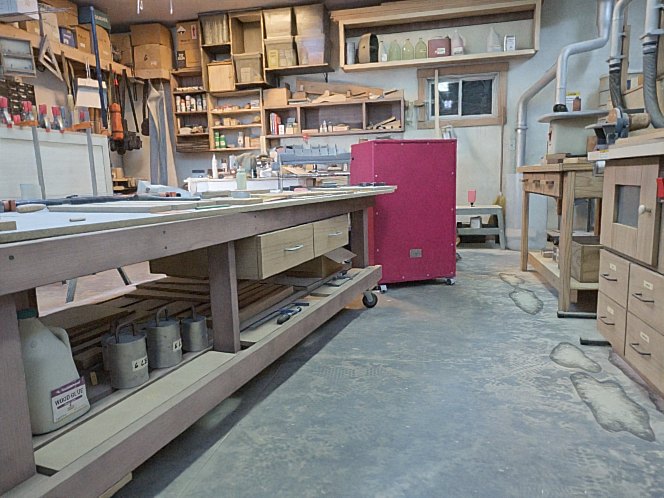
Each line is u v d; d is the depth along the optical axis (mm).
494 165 5595
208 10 5587
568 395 1742
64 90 5615
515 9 5223
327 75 5844
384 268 3343
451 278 3487
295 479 1304
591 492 1223
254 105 5871
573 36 5224
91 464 1006
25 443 953
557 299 3026
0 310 899
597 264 2710
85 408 1208
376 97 5542
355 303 3071
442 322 2626
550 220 5557
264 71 5603
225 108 5969
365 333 2481
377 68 5626
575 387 1804
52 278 952
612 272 1965
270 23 5790
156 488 1288
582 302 2942
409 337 2401
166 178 6124
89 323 1849
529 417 1594
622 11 3274
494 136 5547
